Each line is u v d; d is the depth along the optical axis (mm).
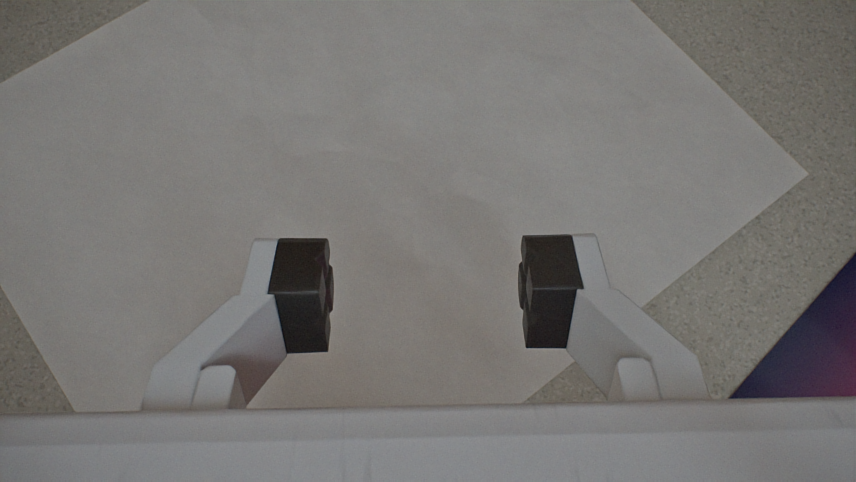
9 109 453
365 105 458
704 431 106
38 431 106
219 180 439
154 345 404
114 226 428
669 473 102
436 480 101
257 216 432
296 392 397
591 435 106
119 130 450
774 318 416
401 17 482
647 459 103
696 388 121
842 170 449
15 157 442
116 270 419
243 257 423
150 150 445
